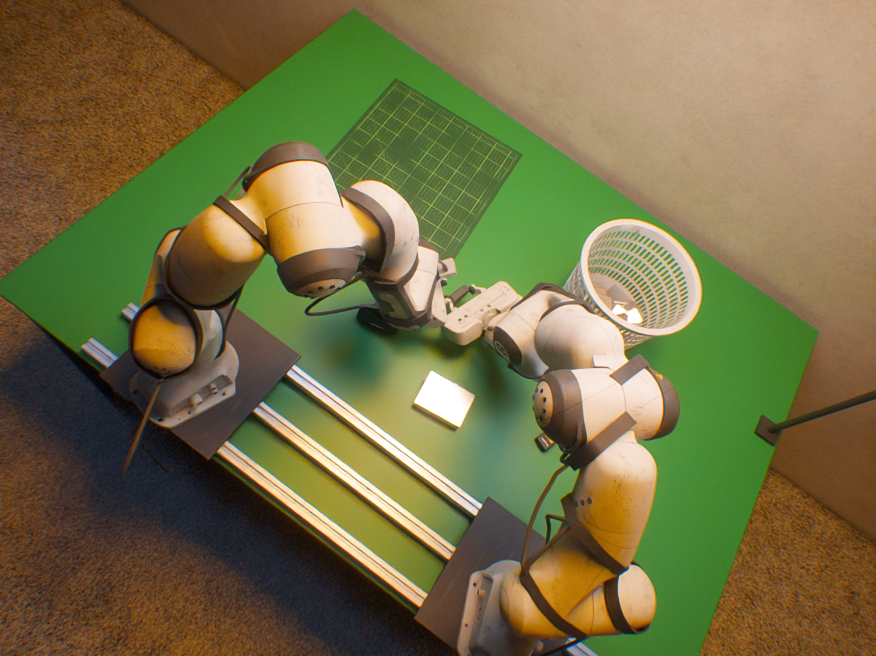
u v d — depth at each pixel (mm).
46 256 1371
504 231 1682
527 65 1741
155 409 1241
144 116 2497
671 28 1438
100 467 1938
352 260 814
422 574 1275
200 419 1267
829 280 1690
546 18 1601
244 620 1856
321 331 1444
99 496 1904
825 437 2163
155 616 1809
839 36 1257
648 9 1436
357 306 1145
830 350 1866
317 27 2118
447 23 1793
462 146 1768
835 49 1278
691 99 1536
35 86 2441
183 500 1952
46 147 2344
